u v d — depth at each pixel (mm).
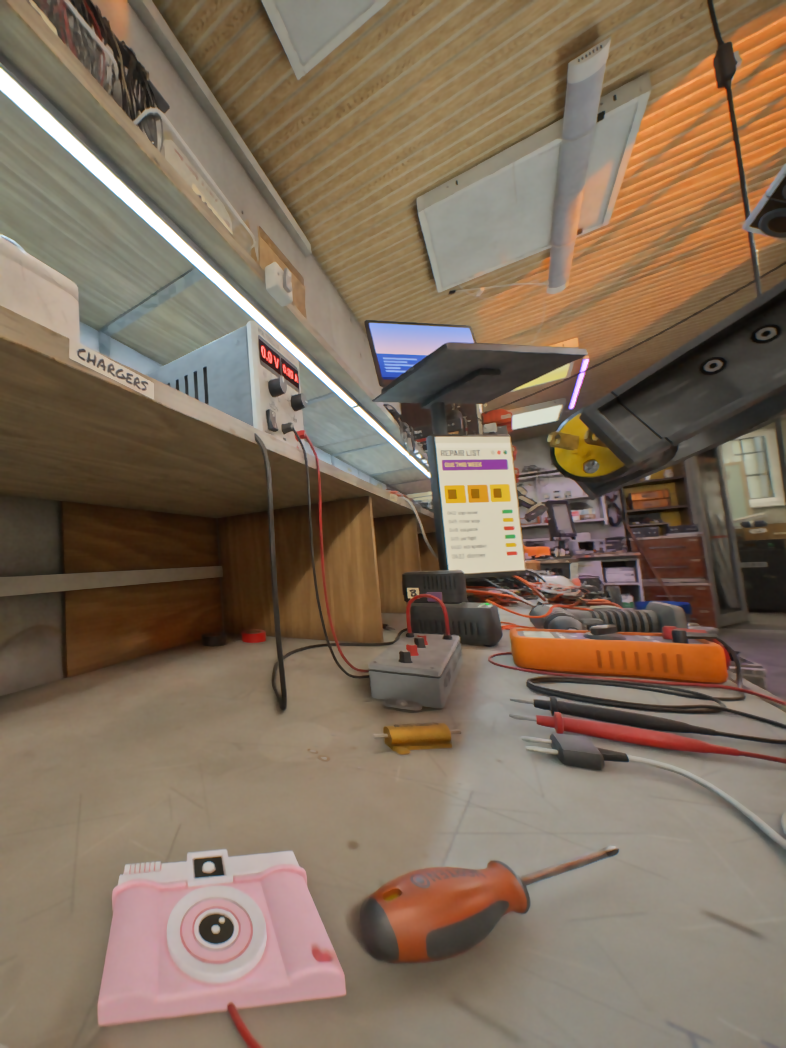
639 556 4268
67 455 401
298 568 844
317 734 370
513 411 3827
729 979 145
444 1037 132
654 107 1249
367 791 275
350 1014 140
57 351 225
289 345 800
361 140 1301
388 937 150
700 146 1382
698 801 245
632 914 173
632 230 1731
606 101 1202
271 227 1430
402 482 2411
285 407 516
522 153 1323
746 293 2224
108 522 714
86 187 464
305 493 699
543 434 4747
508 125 1282
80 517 668
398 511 1053
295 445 531
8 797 292
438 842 222
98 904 193
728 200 1603
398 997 145
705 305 2315
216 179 1149
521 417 3916
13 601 575
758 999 138
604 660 488
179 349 817
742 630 4120
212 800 274
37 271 228
